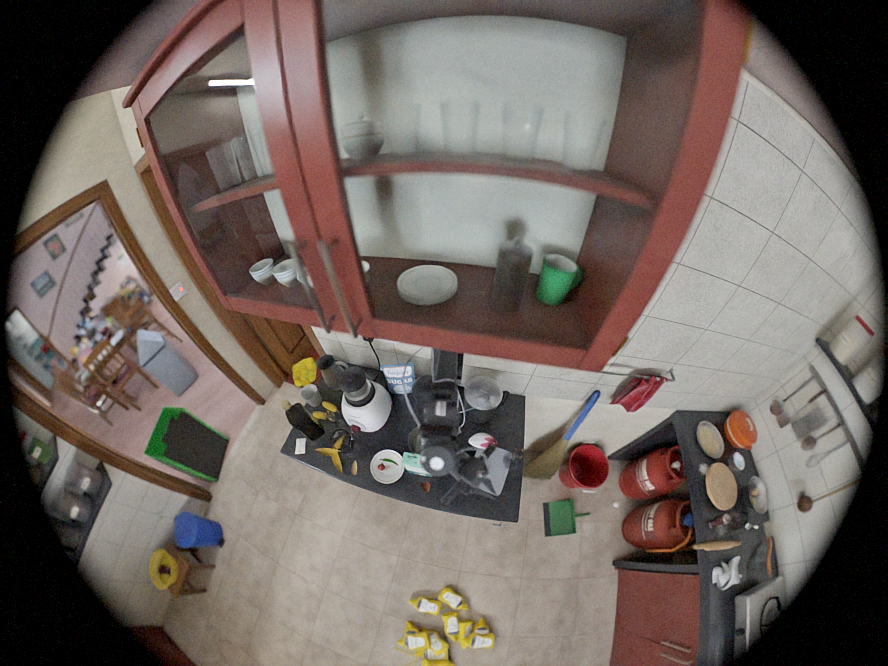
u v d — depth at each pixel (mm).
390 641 676
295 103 174
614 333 317
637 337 667
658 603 458
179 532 681
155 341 1407
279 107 176
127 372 1376
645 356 715
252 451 1485
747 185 249
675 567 507
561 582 909
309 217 288
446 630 722
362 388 788
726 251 376
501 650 630
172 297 918
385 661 572
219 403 1759
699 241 397
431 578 991
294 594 802
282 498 1267
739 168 238
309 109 180
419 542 1158
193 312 1090
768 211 250
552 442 1432
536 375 924
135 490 552
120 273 2644
